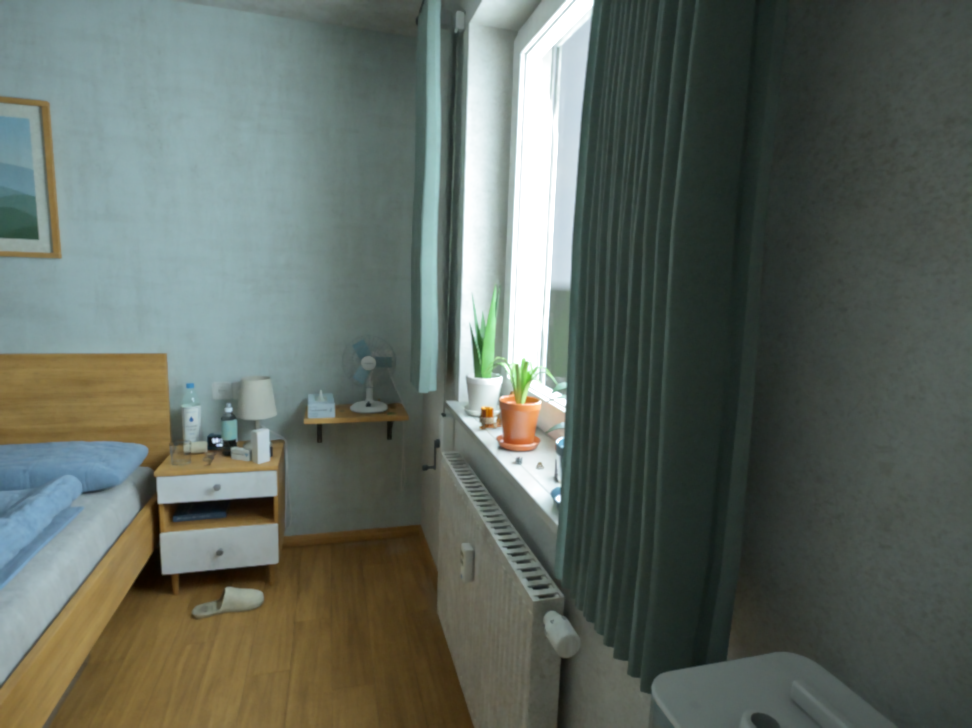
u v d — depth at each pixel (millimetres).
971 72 410
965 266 414
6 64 2179
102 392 2404
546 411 1607
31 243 2284
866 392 492
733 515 525
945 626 430
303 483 2740
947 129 426
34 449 2198
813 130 543
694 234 518
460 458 1842
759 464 615
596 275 680
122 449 2279
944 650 431
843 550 515
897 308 464
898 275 463
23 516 1611
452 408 1950
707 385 535
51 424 2372
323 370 2681
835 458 522
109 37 2253
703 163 509
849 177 506
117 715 1694
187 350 2509
